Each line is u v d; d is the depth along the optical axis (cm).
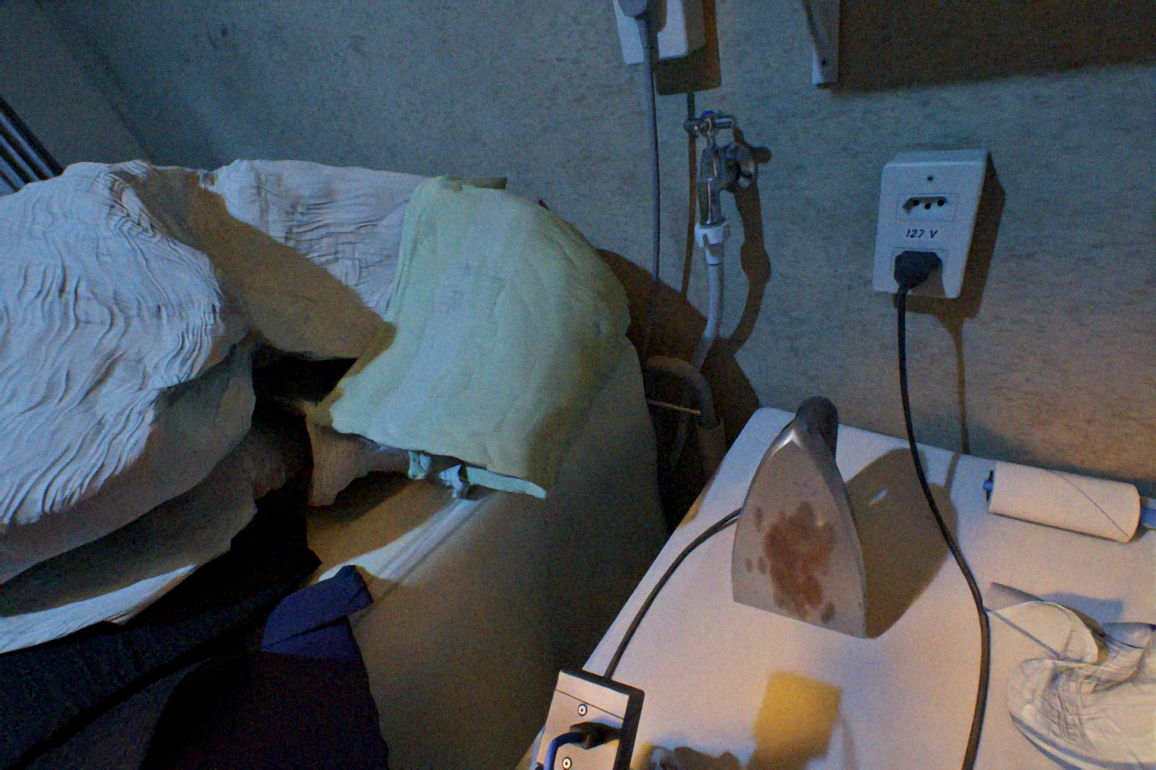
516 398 40.5
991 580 44.4
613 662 44.6
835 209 50.2
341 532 45.6
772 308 61.5
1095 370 45.7
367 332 46.4
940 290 45.2
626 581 71.9
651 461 72.2
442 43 65.8
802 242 54.2
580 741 22.2
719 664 43.2
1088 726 32.8
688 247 63.1
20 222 34.1
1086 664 34.6
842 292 55.0
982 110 39.5
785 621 45.1
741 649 43.9
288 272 45.6
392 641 41.6
